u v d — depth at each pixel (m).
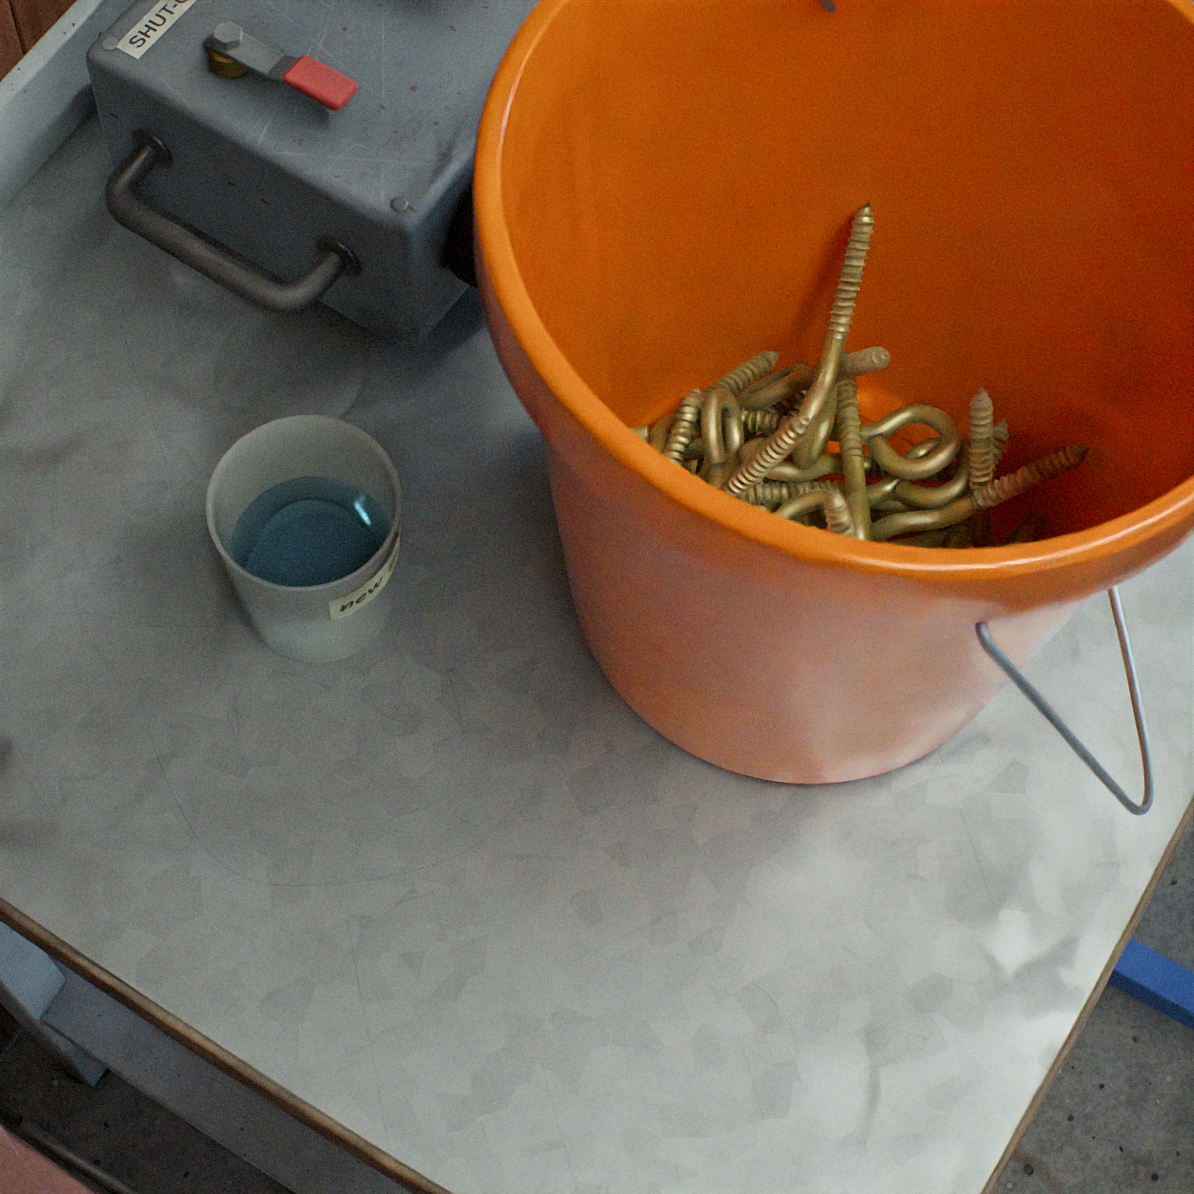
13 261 0.931
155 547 0.874
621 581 0.711
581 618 0.834
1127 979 1.579
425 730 0.846
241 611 0.864
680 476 0.584
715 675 0.730
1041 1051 0.800
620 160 0.749
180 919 0.809
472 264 0.861
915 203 0.812
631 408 0.885
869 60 0.753
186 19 0.862
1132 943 1.588
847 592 0.591
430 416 0.905
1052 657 0.869
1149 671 0.868
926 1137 0.784
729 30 0.729
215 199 0.891
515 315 0.604
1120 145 0.724
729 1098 0.788
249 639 0.859
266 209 0.871
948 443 0.837
